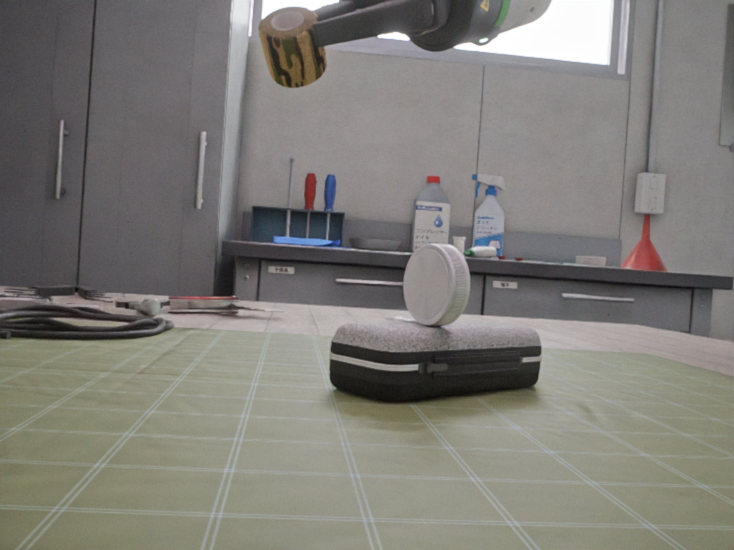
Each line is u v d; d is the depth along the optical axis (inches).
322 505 9.32
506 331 19.36
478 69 85.89
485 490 10.43
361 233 84.08
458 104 85.74
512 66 86.49
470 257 63.96
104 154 62.47
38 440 11.41
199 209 63.46
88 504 8.74
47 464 10.20
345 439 12.92
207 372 19.21
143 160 62.84
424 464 11.61
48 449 10.95
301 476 10.51
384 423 14.46
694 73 88.81
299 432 13.21
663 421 16.59
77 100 62.11
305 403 15.94
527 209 86.97
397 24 23.67
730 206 89.76
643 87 88.14
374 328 17.04
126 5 62.34
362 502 9.54
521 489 10.59
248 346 25.41
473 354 18.10
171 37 62.82
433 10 24.64
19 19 61.42
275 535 8.19
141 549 7.53
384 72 84.71
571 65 88.88
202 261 63.60
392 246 78.85
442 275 17.32
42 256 62.14
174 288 63.40
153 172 62.96
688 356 32.84
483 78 86.06
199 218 63.48
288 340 28.17
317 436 13.00
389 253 61.32
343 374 17.39
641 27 87.93
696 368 27.91
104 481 9.65
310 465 11.12
